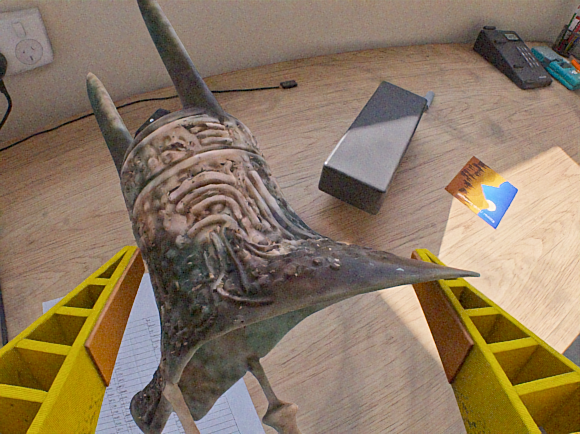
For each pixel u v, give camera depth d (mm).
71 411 59
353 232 478
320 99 645
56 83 521
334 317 406
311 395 352
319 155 557
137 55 570
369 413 344
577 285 461
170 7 530
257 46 680
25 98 505
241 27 629
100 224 444
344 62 738
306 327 396
